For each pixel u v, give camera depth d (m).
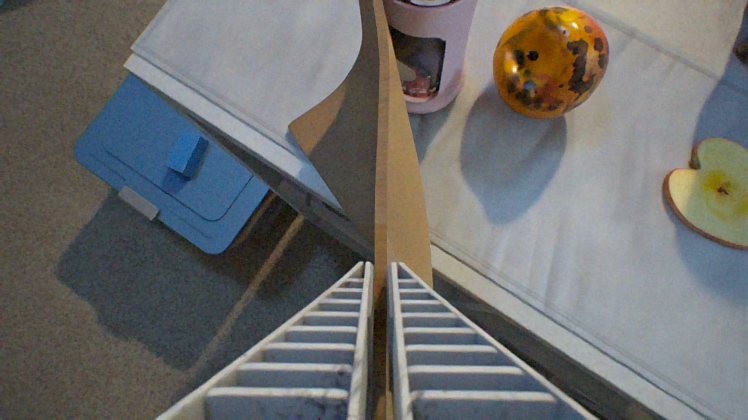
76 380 1.109
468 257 0.340
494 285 0.336
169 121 0.909
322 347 0.090
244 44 0.386
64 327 1.136
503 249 0.340
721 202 0.330
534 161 0.351
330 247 1.129
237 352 1.096
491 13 0.376
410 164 0.226
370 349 0.109
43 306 1.149
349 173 0.354
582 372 0.672
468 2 0.239
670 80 0.355
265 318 1.107
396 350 0.089
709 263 0.328
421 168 0.355
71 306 1.145
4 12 1.322
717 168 0.334
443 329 0.098
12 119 1.255
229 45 0.387
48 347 1.129
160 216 0.877
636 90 0.356
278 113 0.372
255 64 0.382
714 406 0.310
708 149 0.337
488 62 0.368
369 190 0.348
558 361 0.677
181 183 0.883
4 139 1.245
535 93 0.307
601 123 0.353
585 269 0.333
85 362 1.116
